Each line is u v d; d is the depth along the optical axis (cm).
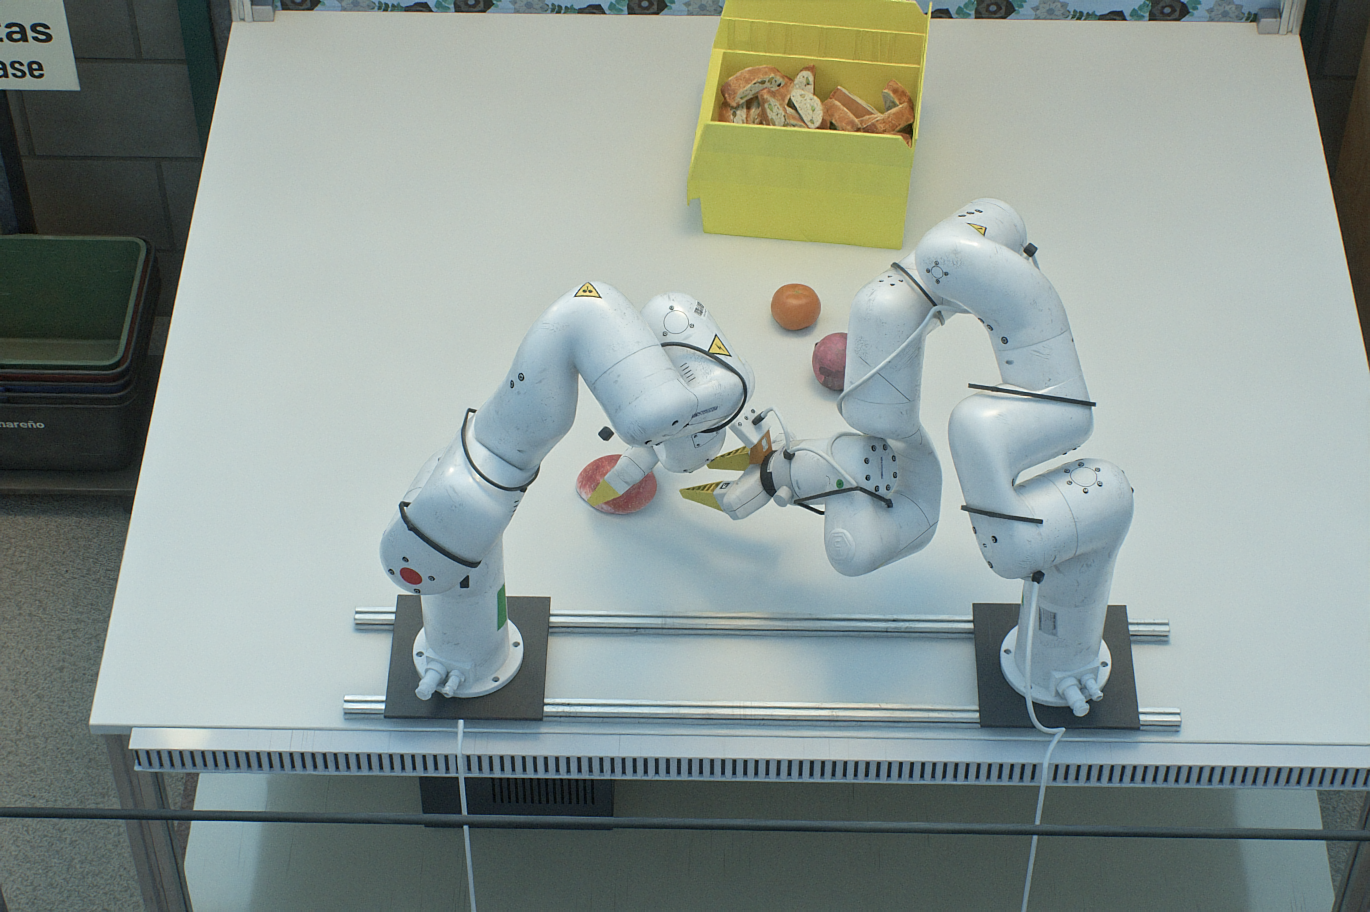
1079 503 298.2
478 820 54.9
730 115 382.5
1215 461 348.1
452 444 291.8
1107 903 369.3
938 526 340.7
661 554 337.5
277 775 383.4
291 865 373.2
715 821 54.9
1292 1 401.2
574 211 379.5
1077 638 312.3
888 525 313.1
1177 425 352.3
